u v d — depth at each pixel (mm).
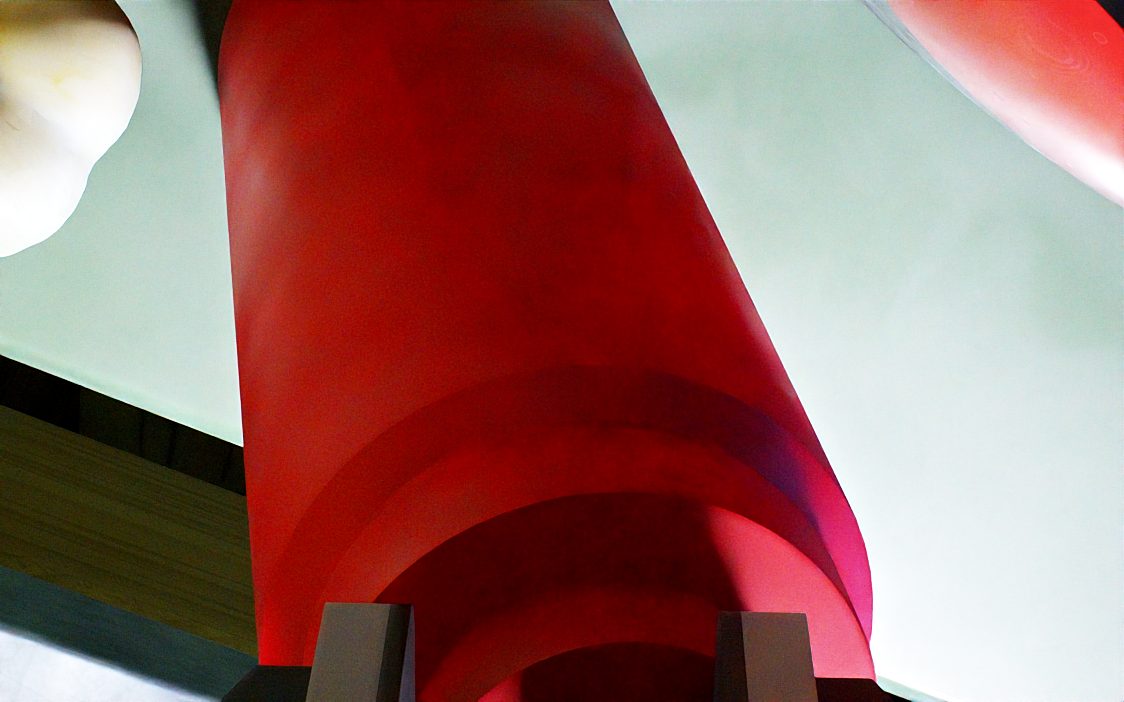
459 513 222
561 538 222
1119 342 415
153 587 573
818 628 229
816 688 208
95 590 518
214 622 572
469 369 235
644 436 230
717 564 225
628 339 239
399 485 233
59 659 494
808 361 409
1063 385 417
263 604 240
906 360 412
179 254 389
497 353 237
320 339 258
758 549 224
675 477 224
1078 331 413
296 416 251
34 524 572
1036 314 411
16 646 492
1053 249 407
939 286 407
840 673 231
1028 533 427
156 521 599
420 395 235
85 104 342
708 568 225
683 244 269
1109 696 443
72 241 386
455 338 241
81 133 344
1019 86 324
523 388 233
